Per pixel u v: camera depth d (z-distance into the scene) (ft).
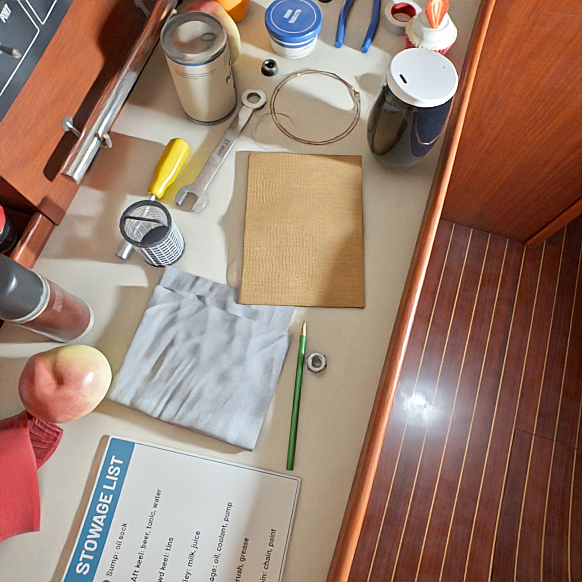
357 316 1.646
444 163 1.720
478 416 4.328
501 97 3.196
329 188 1.794
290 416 1.536
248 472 1.473
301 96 1.947
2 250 1.644
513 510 4.075
